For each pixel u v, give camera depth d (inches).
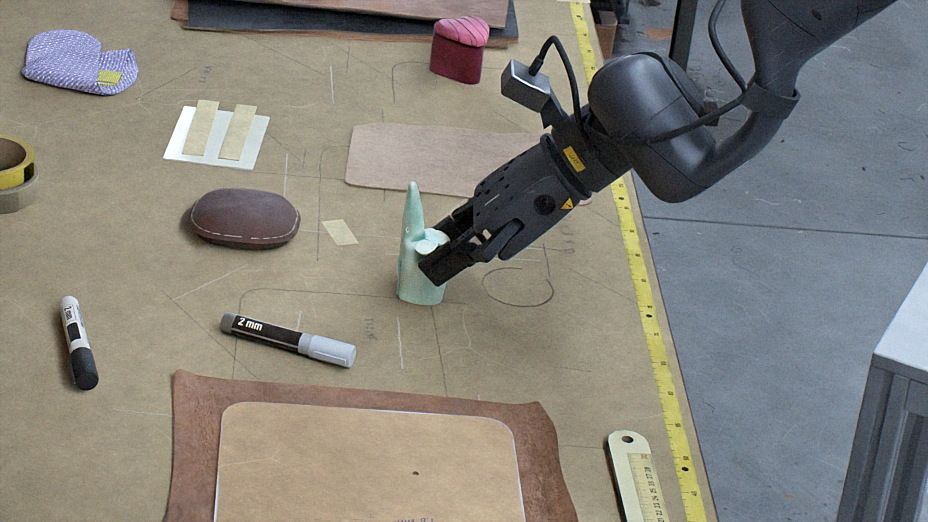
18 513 67.23
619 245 85.77
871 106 180.00
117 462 70.05
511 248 77.79
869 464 82.45
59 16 102.54
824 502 127.86
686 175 72.63
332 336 78.03
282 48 100.96
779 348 143.53
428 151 91.97
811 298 149.92
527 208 77.18
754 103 70.92
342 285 81.40
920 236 159.46
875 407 81.19
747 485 128.90
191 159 89.86
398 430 72.48
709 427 134.31
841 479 130.16
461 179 89.80
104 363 75.35
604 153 76.57
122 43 100.21
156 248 82.97
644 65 73.44
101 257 82.05
